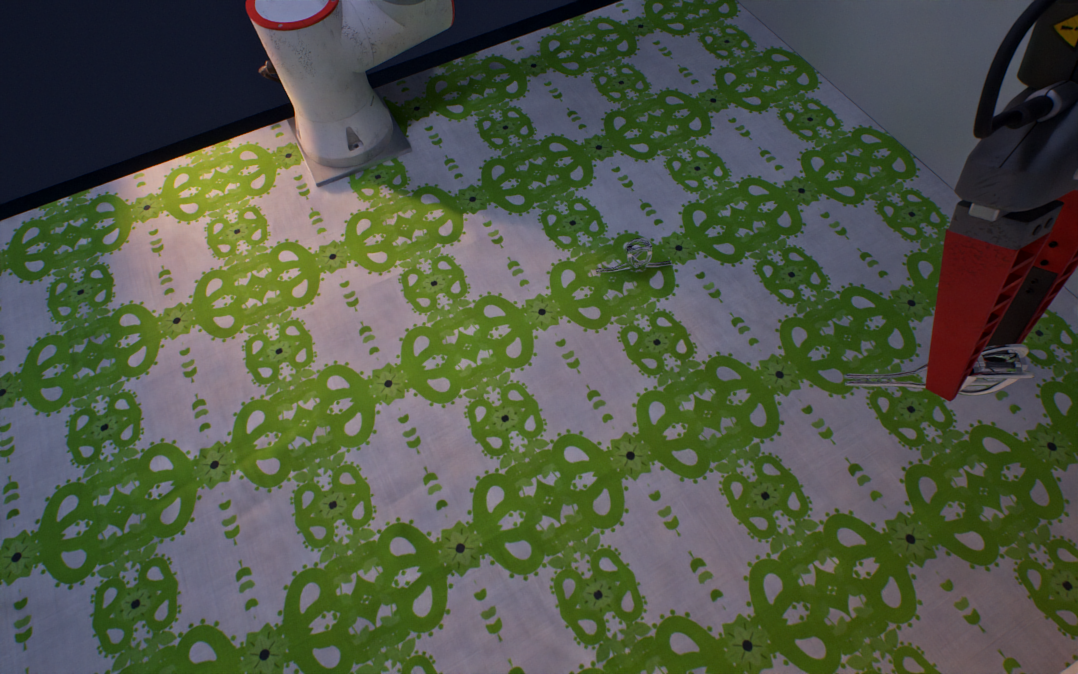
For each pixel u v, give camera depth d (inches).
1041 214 8.18
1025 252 8.98
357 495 24.22
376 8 27.31
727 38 37.57
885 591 22.13
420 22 28.73
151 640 21.82
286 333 27.92
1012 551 22.71
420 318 28.17
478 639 21.63
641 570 22.65
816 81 35.51
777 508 23.65
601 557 22.90
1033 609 21.75
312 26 25.47
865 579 22.34
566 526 23.48
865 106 33.95
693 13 38.85
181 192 32.27
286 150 33.63
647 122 34.14
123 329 28.20
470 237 30.42
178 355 27.48
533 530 23.43
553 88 35.67
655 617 21.86
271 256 30.09
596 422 25.52
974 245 8.86
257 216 31.36
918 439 24.89
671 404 25.85
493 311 28.28
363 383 26.61
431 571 22.78
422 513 23.83
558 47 37.48
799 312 27.93
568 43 37.64
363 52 28.11
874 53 31.99
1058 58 7.59
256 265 29.84
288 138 34.08
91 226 31.26
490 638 21.64
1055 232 9.89
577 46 37.49
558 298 28.56
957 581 22.25
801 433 25.11
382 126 32.24
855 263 29.19
